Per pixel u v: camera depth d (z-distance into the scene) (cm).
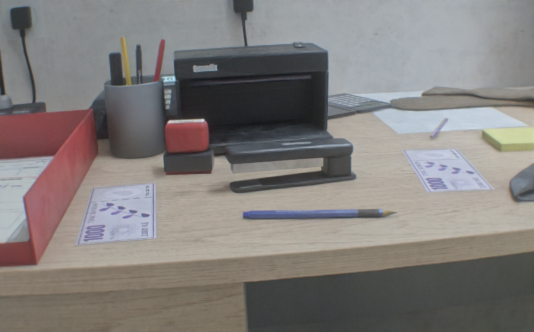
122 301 53.9
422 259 52.2
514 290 125.0
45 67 107.9
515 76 117.1
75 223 58.5
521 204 58.1
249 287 118.2
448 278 122.3
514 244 52.9
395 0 110.7
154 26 107.9
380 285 121.0
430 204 59.5
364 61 113.4
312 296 120.1
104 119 88.7
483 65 115.9
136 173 73.1
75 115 80.5
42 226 52.2
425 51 114.0
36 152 81.4
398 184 65.5
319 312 121.4
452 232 52.8
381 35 112.3
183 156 71.1
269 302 119.6
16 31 105.5
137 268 49.9
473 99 102.4
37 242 50.2
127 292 53.7
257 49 82.0
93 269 49.5
